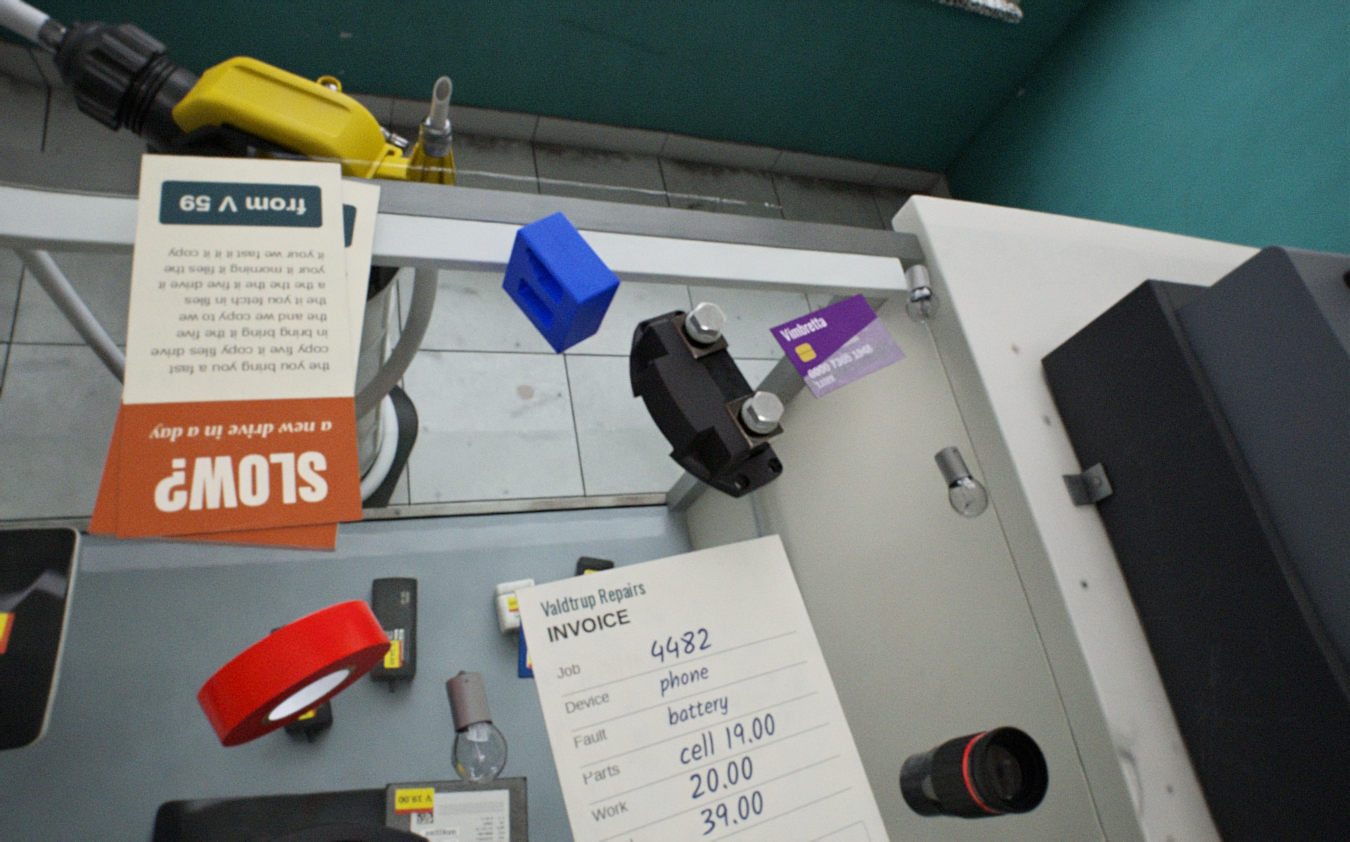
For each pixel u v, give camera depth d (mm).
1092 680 486
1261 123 1408
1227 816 460
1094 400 547
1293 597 426
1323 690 414
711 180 1958
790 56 1741
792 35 1690
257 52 1473
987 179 2044
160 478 343
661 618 404
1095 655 493
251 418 369
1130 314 519
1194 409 479
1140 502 515
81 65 694
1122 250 706
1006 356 585
